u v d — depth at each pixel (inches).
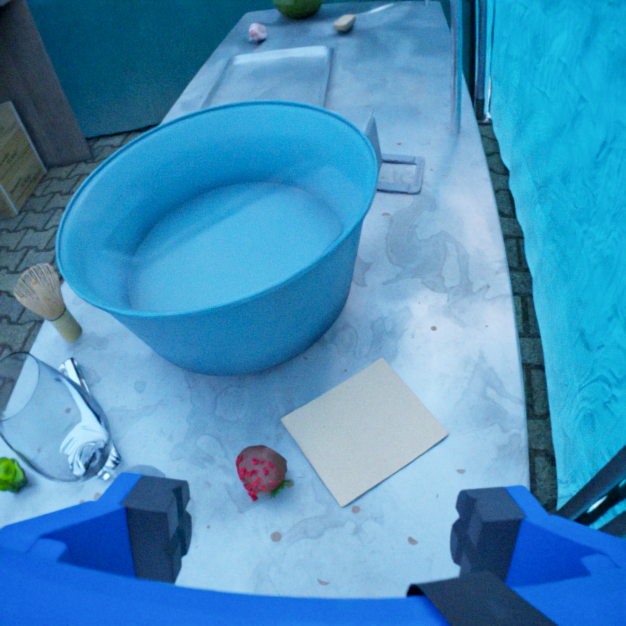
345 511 17.28
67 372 22.01
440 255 24.20
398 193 27.56
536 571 3.03
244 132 24.94
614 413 31.17
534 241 57.93
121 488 3.51
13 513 18.57
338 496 17.50
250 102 23.96
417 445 18.31
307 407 19.99
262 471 16.90
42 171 99.80
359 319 22.53
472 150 29.39
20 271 79.95
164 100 95.73
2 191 87.04
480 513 3.35
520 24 54.08
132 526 3.29
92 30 82.15
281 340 19.67
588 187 38.41
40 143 96.86
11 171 89.08
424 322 21.89
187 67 88.52
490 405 18.92
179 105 39.43
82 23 80.41
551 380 48.77
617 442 30.04
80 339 24.37
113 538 3.14
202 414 20.67
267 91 37.99
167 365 22.52
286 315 18.18
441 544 15.90
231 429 20.05
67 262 18.73
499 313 21.55
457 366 20.27
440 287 22.97
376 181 18.18
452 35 25.22
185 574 16.43
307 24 48.58
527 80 55.44
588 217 38.52
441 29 43.72
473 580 2.03
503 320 21.29
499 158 78.68
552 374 48.64
